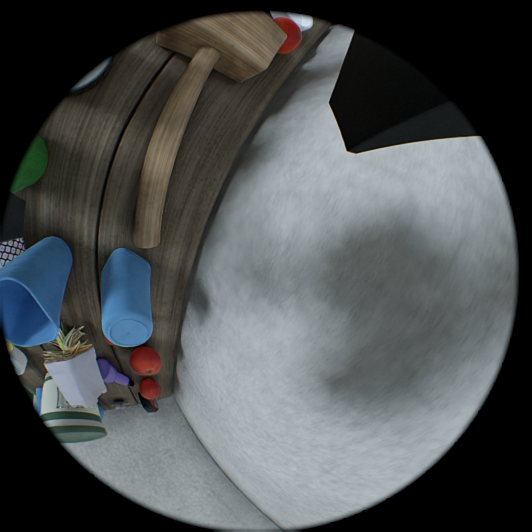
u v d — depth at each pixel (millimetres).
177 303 239
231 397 175
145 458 156
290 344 122
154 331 231
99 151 65
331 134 95
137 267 140
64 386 55
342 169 94
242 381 160
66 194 60
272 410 127
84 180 69
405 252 67
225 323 183
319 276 110
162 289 206
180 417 360
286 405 116
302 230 120
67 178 54
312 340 109
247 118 137
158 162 97
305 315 115
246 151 175
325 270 107
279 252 135
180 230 181
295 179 124
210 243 214
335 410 84
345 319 94
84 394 70
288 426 110
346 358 89
